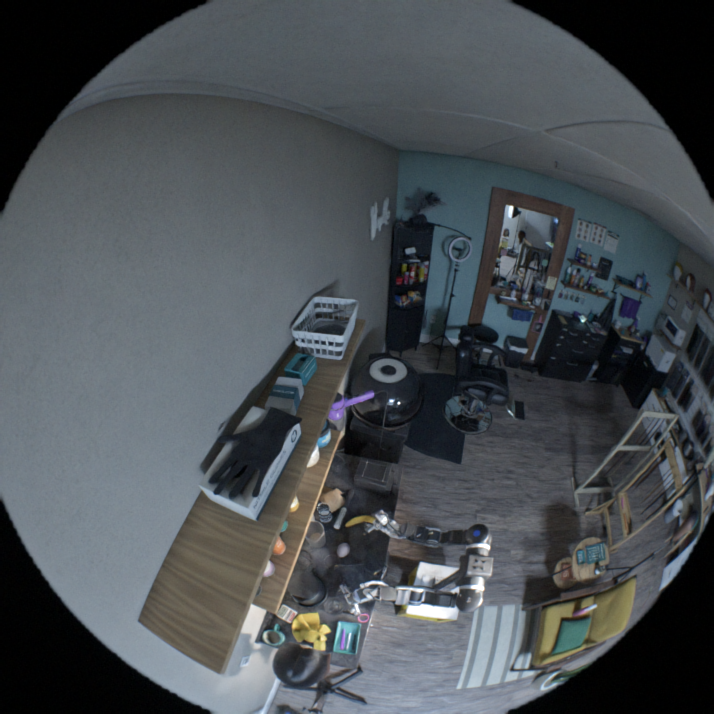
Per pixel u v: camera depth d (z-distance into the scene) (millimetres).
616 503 1952
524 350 3588
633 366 3101
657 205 705
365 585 978
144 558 343
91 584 188
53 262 185
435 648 1280
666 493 1781
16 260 120
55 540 154
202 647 260
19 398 150
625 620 474
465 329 2599
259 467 527
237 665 581
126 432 344
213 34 109
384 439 1928
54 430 208
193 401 512
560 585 1378
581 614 951
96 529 251
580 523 1929
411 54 222
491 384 2429
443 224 3218
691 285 1809
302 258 927
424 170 2879
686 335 2112
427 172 2885
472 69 238
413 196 3102
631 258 2599
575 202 2532
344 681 1017
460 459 2678
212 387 571
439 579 1409
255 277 673
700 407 1635
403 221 3089
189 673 302
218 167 439
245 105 432
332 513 1421
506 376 2821
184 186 375
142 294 353
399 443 1933
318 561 1200
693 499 1213
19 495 110
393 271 3266
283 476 590
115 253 285
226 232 524
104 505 280
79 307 243
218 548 442
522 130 572
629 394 3118
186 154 349
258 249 659
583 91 159
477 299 3630
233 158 470
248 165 525
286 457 606
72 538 193
